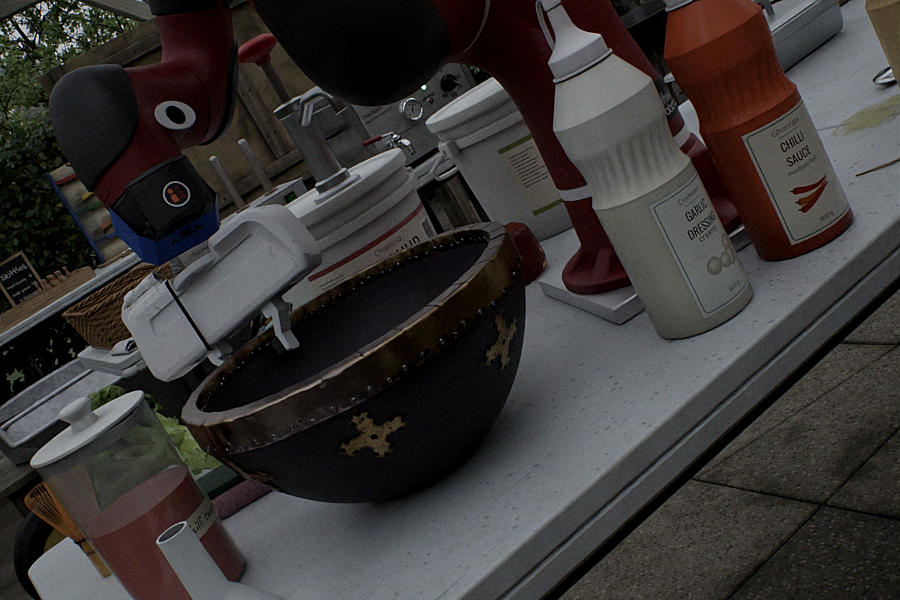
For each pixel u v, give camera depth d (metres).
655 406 0.775
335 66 0.853
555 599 0.758
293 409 0.739
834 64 1.418
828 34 1.555
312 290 1.224
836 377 2.269
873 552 1.710
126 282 2.940
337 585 0.781
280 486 0.811
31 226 6.726
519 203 1.363
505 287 0.793
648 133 0.808
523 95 1.013
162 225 0.926
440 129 1.364
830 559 1.749
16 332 5.241
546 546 0.706
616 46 0.980
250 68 4.125
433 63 0.888
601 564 2.090
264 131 4.127
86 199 5.889
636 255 0.840
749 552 1.879
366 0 0.831
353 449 0.758
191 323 0.975
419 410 0.757
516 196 1.359
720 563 1.894
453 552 0.734
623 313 0.957
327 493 0.808
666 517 2.121
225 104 1.073
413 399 0.750
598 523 0.726
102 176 0.956
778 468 2.073
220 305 0.968
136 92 0.976
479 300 0.767
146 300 0.993
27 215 6.079
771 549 1.854
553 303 1.118
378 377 0.733
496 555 0.699
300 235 0.947
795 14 1.496
